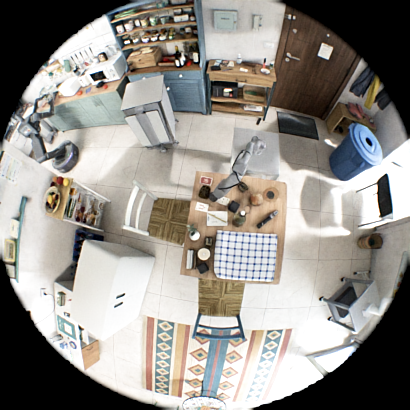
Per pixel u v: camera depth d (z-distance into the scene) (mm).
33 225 1252
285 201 1430
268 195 1421
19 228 990
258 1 945
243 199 1429
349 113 1905
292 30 1199
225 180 1196
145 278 1877
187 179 2305
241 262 1295
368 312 1038
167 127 2033
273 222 1369
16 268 894
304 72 1739
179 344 1765
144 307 1917
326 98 2022
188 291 1956
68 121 2367
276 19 1121
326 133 2400
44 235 1414
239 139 1632
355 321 1096
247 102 2207
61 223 1702
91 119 2365
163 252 2089
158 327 1837
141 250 2106
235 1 1002
